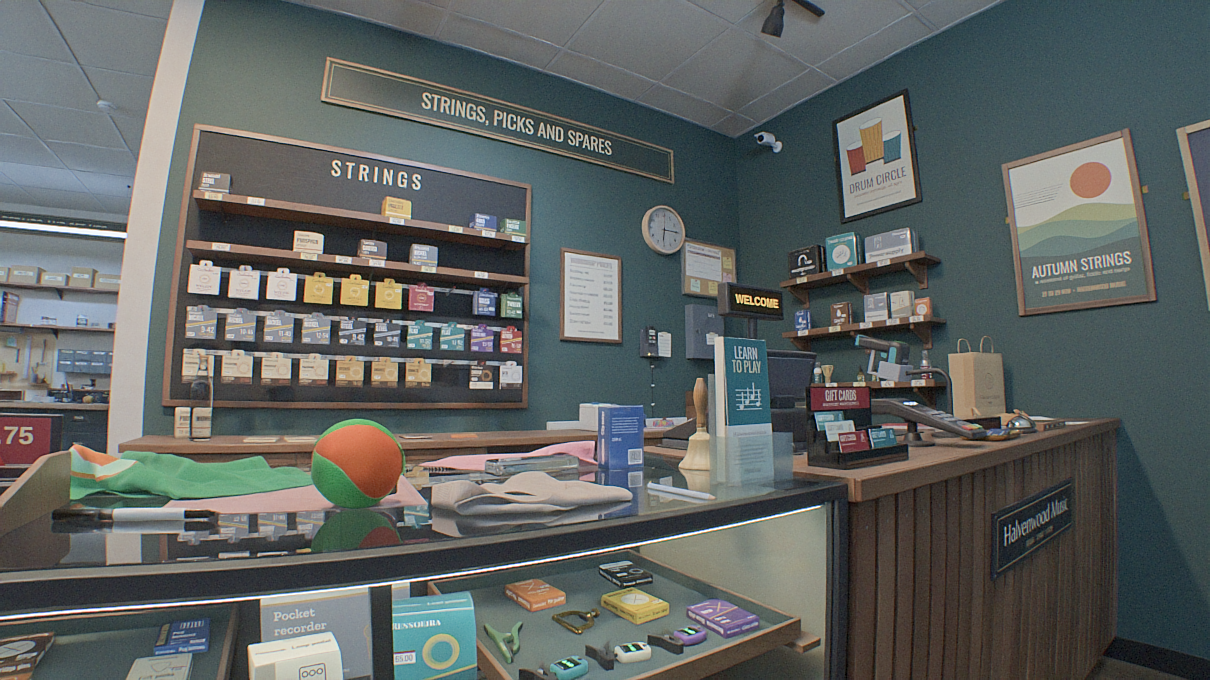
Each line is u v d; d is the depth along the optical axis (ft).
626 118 10.431
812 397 3.045
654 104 10.659
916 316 7.674
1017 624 3.595
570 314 9.275
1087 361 6.100
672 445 4.164
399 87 8.018
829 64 9.072
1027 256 6.788
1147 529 5.341
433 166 8.161
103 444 13.583
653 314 10.280
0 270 13.292
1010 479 3.624
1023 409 6.760
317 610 2.023
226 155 6.616
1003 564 3.411
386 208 7.352
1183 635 4.906
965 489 3.186
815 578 2.627
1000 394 6.723
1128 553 5.479
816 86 9.810
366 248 7.220
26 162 11.459
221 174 6.266
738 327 11.478
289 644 1.559
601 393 9.487
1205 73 5.007
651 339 10.001
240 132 6.706
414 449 6.475
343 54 7.627
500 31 8.306
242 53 6.844
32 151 10.935
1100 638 4.995
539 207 9.199
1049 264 6.534
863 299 9.096
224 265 6.518
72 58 7.796
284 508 1.778
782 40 8.469
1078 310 6.224
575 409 9.179
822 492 2.410
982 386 6.548
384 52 7.974
